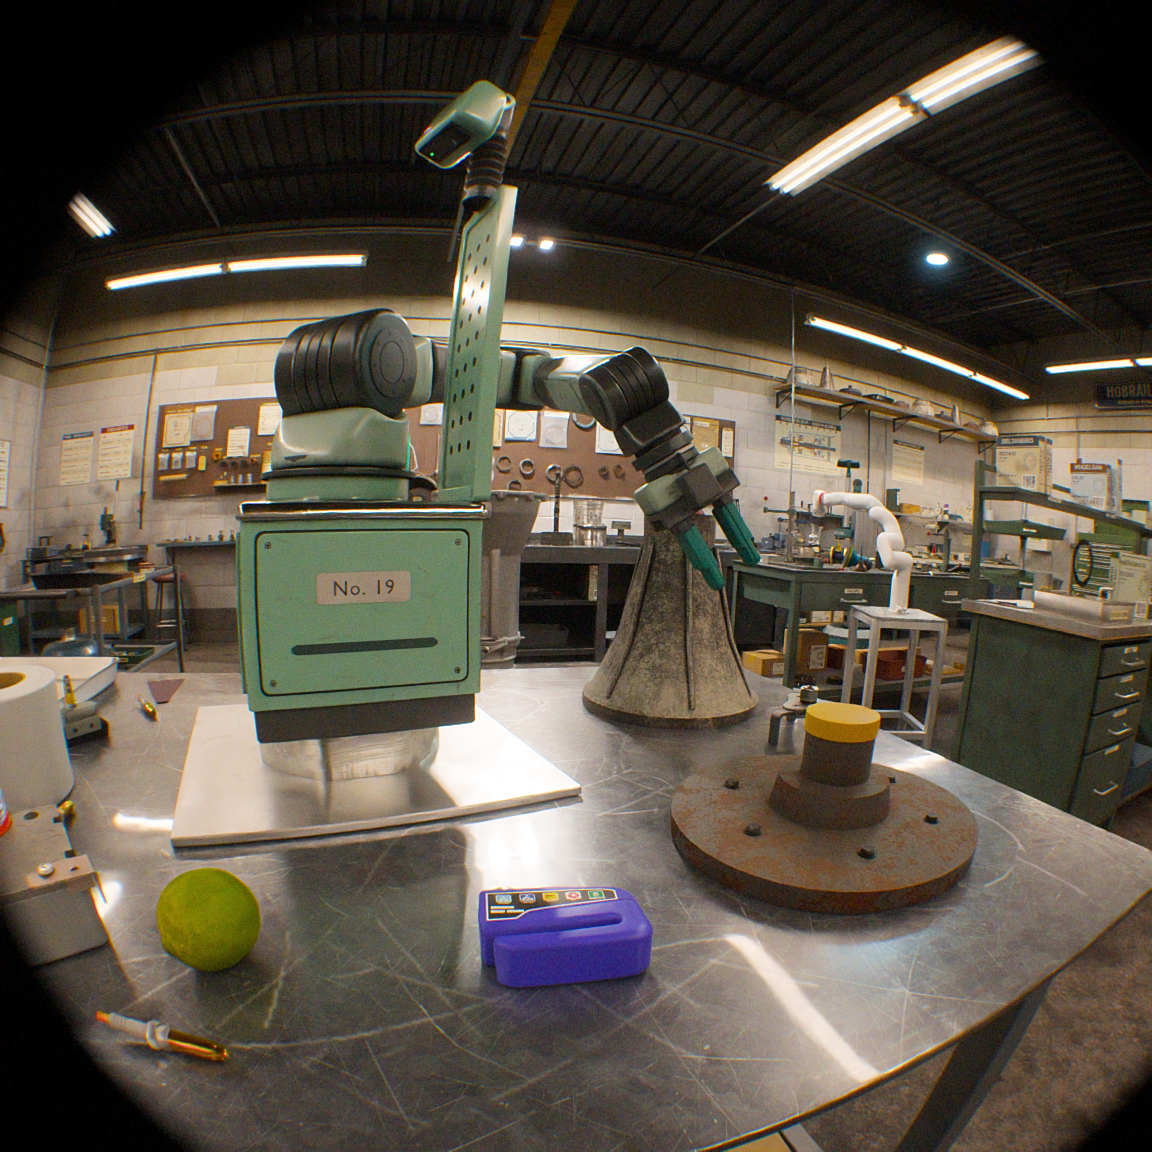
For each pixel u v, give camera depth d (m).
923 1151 0.425
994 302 5.793
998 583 4.211
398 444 0.558
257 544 0.406
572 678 0.953
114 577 1.840
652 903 0.376
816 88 2.763
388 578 0.468
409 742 0.542
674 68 2.692
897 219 4.417
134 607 4.463
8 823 0.222
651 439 0.616
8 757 0.294
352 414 0.514
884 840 0.407
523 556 4.633
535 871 0.408
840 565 3.982
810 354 6.414
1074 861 0.381
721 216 4.869
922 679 3.718
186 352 4.264
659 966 0.310
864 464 6.869
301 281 4.546
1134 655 1.695
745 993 0.286
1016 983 0.259
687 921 0.356
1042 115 2.258
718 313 5.976
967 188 3.537
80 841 0.311
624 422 0.623
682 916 0.361
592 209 5.000
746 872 0.381
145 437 4.219
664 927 0.349
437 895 0.364
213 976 0.236
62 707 0.513
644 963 0.299
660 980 0.298
